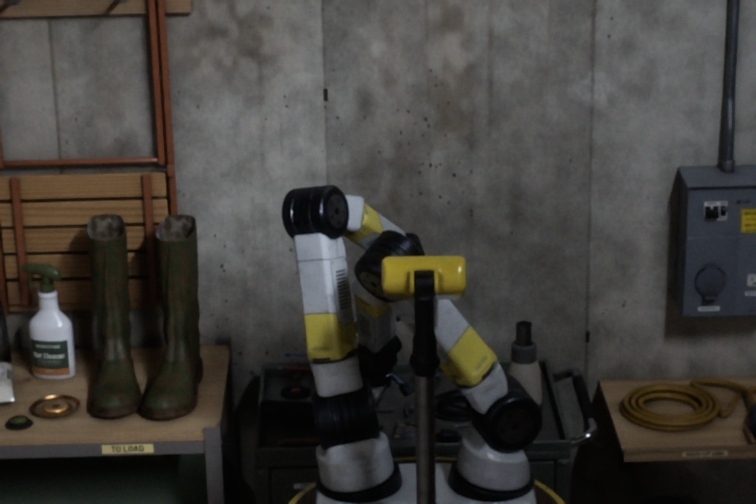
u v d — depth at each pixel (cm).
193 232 401.4
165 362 403.7
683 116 417.5
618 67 413.1
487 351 346.5
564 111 416.4
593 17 409.0
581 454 446.8
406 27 408.8
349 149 418.5
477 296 431.8
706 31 410.7
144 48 409.2
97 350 432.0
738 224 415.6
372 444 353.0
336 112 415.3
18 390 411.6
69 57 409.5
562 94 415.0
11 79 411.0
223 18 407.2
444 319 341.4
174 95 413.1
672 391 429.2
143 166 418.8
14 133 415.4
